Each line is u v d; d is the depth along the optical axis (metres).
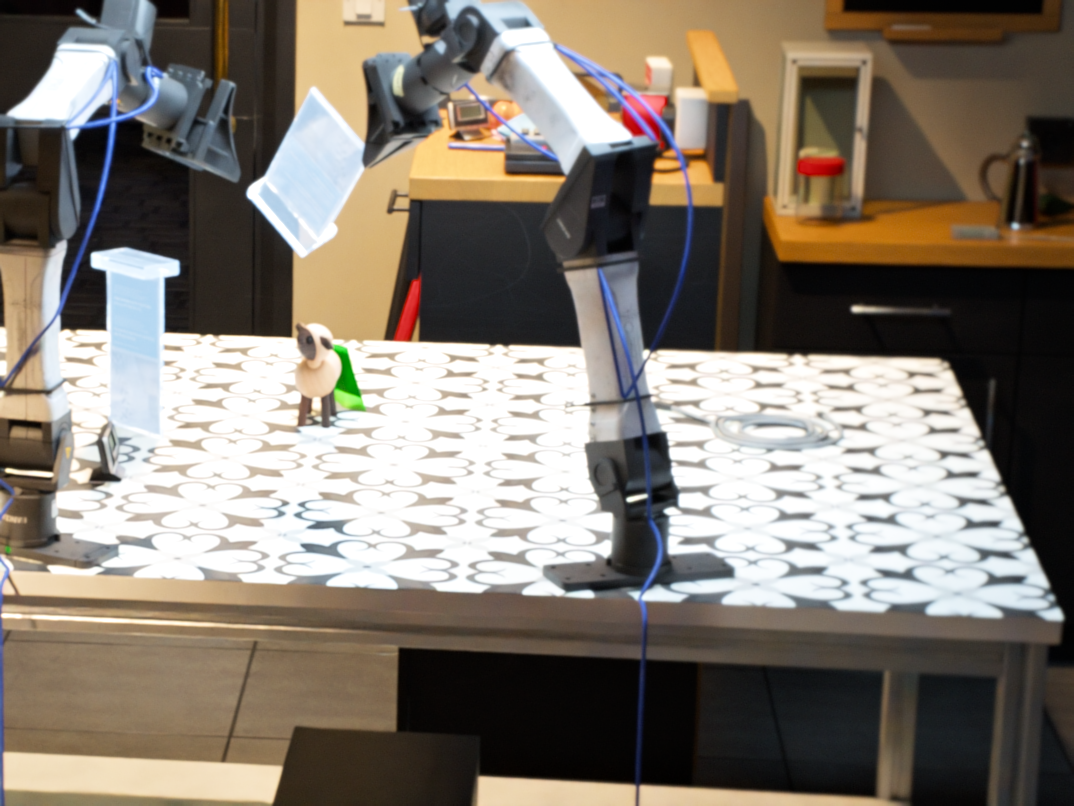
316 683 5.391
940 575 3.200
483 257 4.489
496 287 4.500
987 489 3.522
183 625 3.185
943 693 5.384
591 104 3.145
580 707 4.675
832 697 5.355
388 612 3.155
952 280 5.318
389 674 5.441
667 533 3.156
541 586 3.146
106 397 3.902
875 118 5.644
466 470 3.579
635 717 4.671
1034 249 5.266
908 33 5.537
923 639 3.097
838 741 5.143
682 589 3.142
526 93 3.168
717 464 3.616
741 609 3.100
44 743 5.088
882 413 3.860
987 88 5.612
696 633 3.123
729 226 5.635
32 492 3.215
